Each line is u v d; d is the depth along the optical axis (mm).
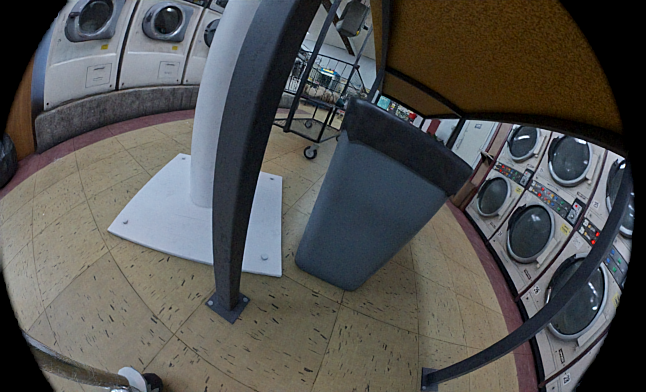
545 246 636
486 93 434
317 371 294
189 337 252
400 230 356
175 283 328
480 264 1045
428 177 282
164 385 142
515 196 1223
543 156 831
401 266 699
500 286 889
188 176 628
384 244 385
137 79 759
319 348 344
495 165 1721
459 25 209
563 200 523
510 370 264
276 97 142
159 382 123
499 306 672
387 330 432
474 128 2525
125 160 534
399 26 387
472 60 317
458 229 1461
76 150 368
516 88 247
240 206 188
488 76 325
